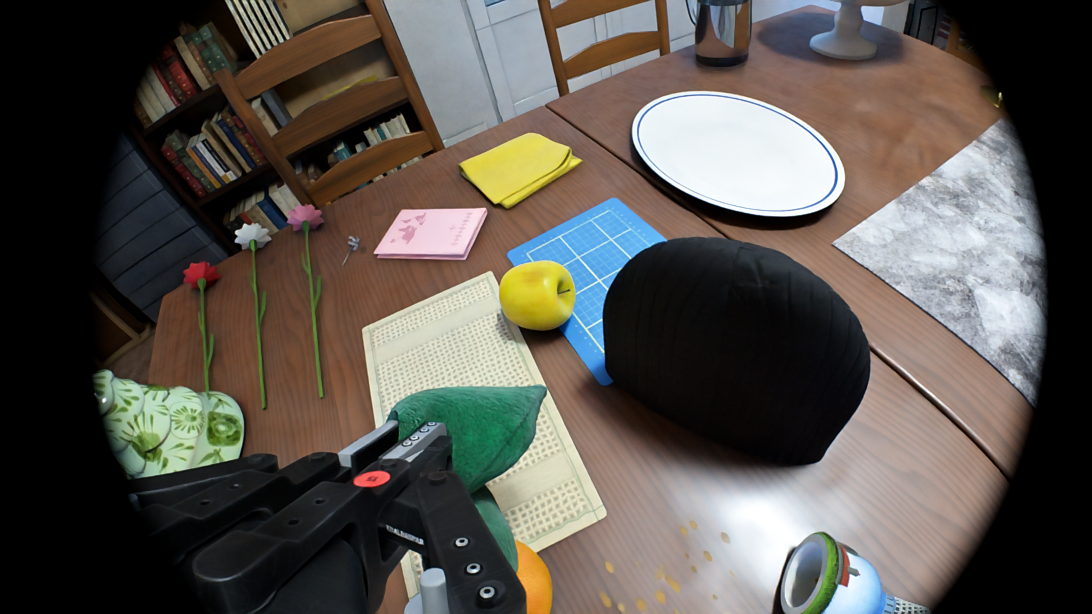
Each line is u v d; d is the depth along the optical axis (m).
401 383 0.450
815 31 0.851
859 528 0.292
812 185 0.517
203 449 0.391
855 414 0.347
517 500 0.353
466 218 0.599
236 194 1.840
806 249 0.472
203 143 1.439
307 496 0.088
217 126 1.433
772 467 0.335
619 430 0.379
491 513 0.181
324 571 0.072
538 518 0.341
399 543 0.108
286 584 0.067
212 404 0.432
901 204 0.486
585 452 0.372
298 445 0.425
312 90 1.748
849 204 0.505
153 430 0.350
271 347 0.525
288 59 0.787
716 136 0.632
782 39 0.842
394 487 0.108
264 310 0.574
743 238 0.499
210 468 0.108
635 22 2.351
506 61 2.148
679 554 0.308
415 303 0.527
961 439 0.312
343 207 0.706
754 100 0.650
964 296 0.391
